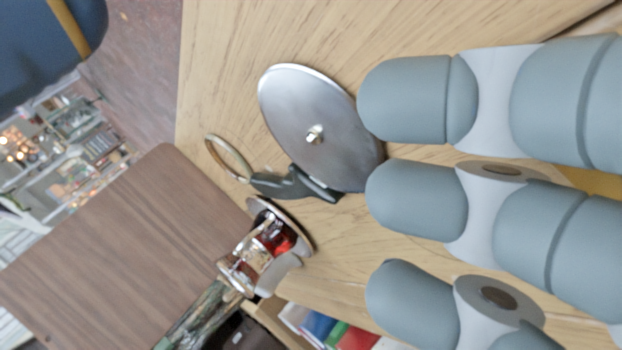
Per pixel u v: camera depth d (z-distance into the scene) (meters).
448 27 0.127
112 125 7.256
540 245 0.081
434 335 0.099
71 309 0.441
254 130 0.304
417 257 0.273
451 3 0.121
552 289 0.082
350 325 0.650
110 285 0.461
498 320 0.091
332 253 0.407
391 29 0.143
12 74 0.588
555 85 0.066
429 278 0.107
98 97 5.748
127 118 5.725
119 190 0.494
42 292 0.436
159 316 0.471
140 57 3.289
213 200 0.532
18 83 0.602
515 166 0.108
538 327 0.091
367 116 0.093
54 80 0.659
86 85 6.015
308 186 0.277
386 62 0.093
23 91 0.633
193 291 0.492
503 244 0.089
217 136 0.371
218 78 0.278
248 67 0.237
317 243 0.417
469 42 0.126
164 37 2.645
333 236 0.364
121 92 4.744
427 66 0.086
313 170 0.261
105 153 7.121
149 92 3.900
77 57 0.655
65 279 0.447
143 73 3.569
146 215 0.497
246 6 0.193
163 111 4.076
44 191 9.852
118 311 0.457
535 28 0.110
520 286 0.212
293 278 0.678
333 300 0.584
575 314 0.197
